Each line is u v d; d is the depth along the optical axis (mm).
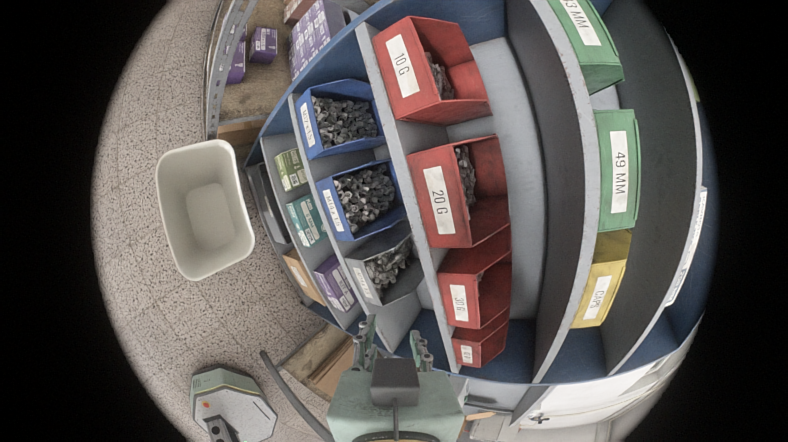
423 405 77
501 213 320
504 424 774
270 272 847
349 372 108
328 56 254
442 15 201
